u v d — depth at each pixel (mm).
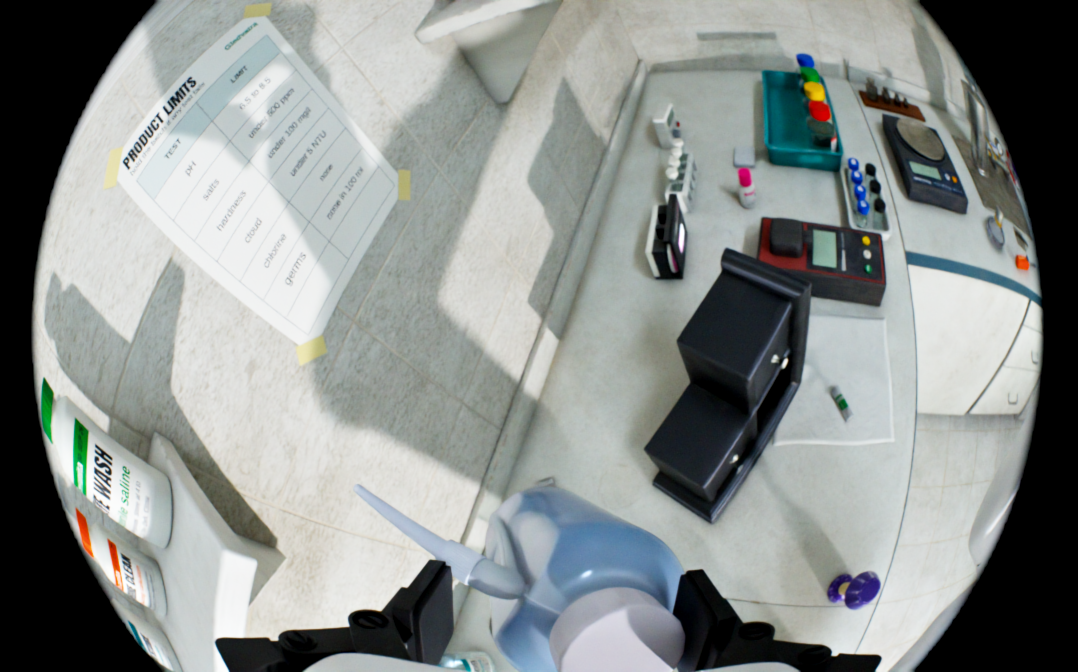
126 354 221
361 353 452
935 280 583
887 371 499
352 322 439
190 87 225
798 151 702
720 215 768
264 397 353
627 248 819
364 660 62
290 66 315
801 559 442
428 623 102
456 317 576
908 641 572
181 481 187
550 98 714
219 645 56
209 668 106
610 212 883
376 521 475
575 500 211
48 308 113
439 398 560
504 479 673
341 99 381
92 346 183
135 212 213
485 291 621
